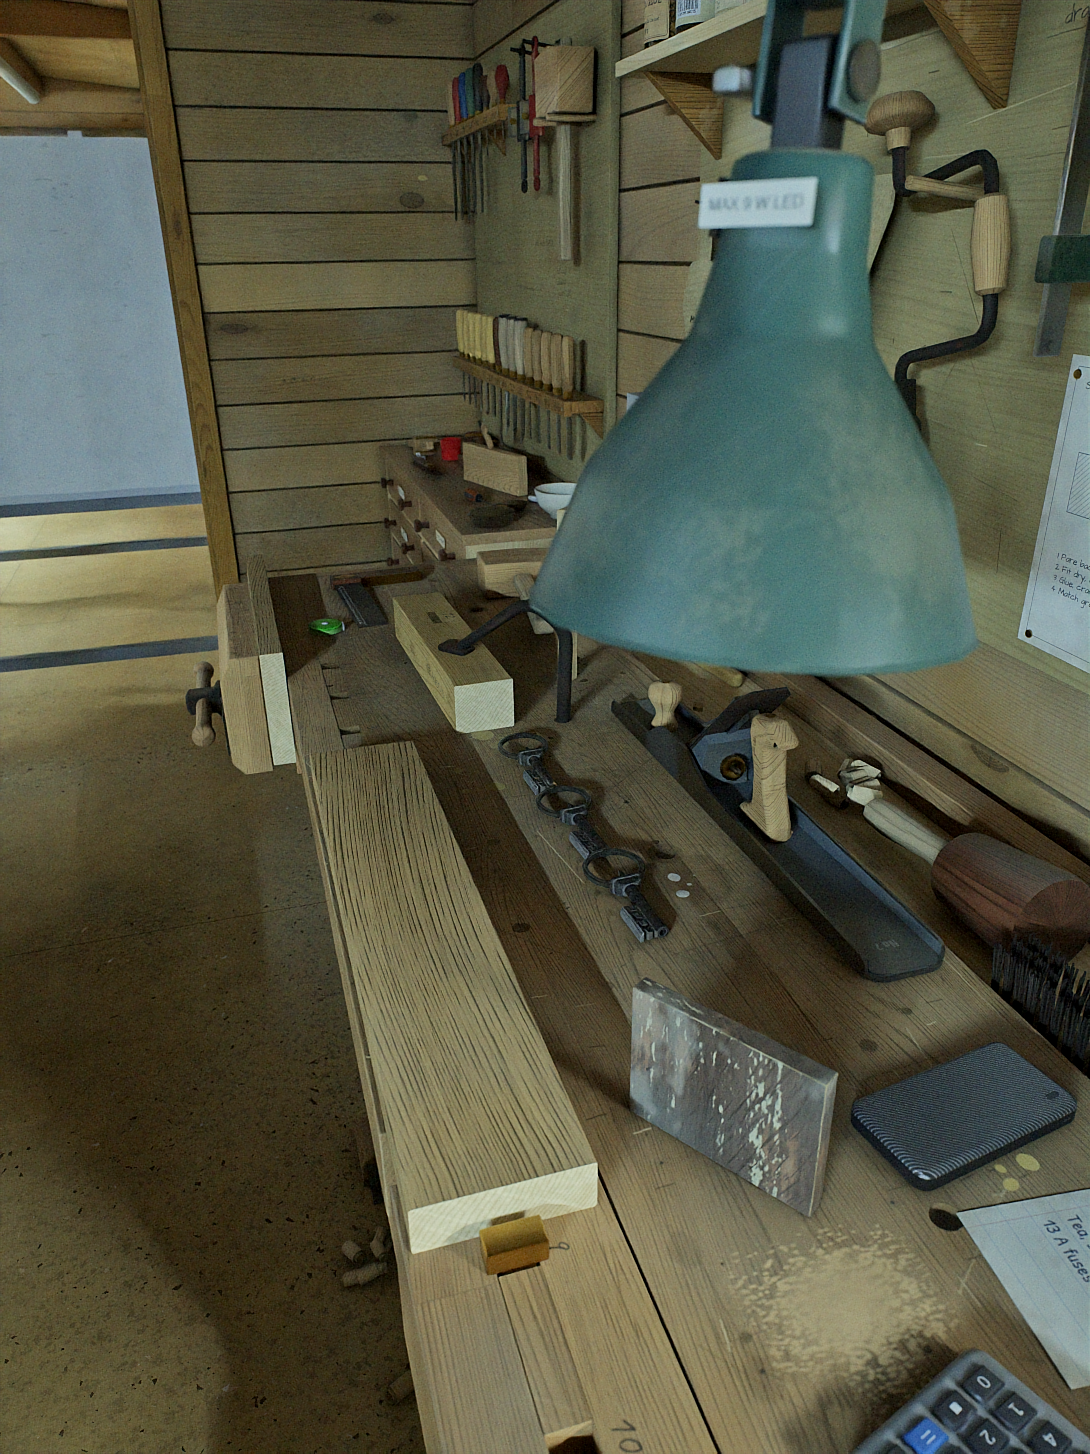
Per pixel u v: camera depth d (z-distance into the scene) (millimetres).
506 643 1498
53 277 2943
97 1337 1482
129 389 3119
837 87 307
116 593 4736
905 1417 491
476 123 2304
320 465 2896
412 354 2850
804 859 950
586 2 1814
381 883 872
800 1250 587
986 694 1079
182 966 2251
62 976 2226
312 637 1534
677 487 316
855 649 308
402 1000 736
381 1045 695
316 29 2497
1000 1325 545
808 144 319
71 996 2165
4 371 3016
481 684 1204
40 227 2889
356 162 2635
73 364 3040
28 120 6189
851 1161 644
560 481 2389
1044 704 1001
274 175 2591
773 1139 604
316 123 2573
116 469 3193
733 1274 574
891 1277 571
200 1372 1434
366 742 1202
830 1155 648
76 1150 1792
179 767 3123
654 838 999
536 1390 517
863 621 309
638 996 641
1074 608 921
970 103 963
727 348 325
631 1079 671
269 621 1480
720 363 324
